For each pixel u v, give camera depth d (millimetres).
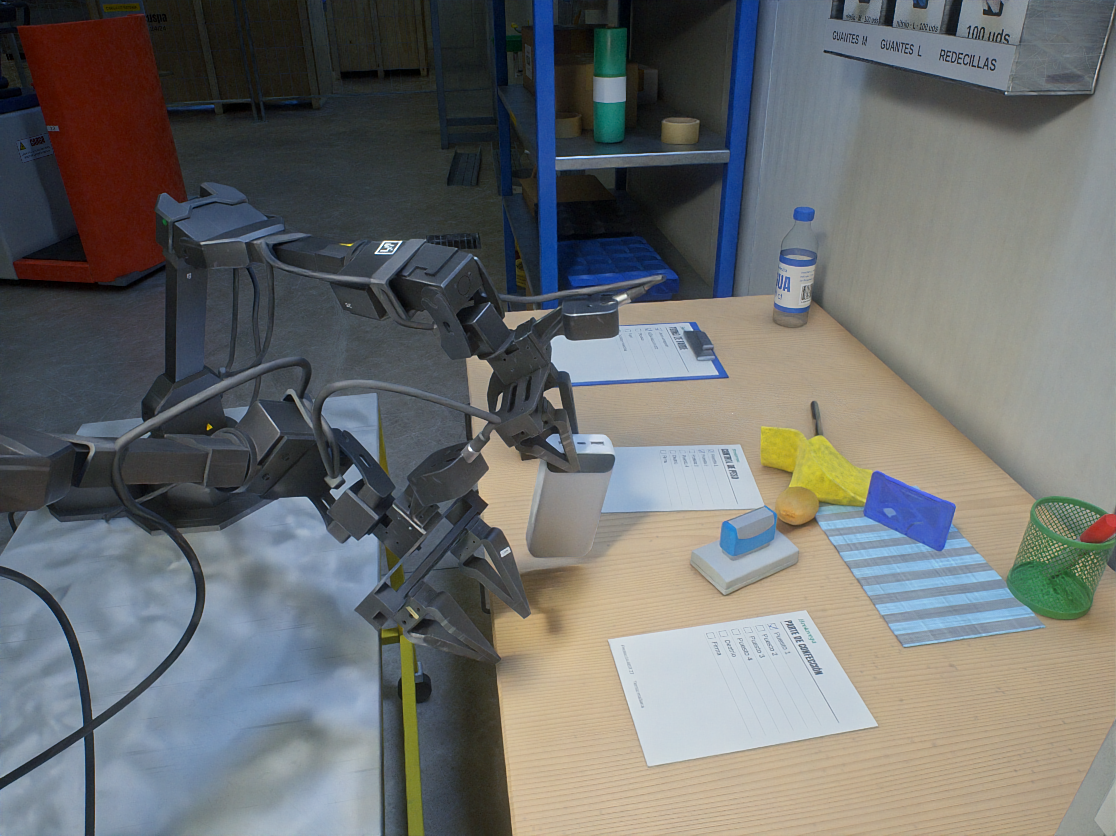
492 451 1098
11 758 713
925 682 736
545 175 1808
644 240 2361
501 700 729
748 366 1313
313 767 705
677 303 1556
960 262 1113
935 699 718
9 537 2173
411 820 1220
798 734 687
